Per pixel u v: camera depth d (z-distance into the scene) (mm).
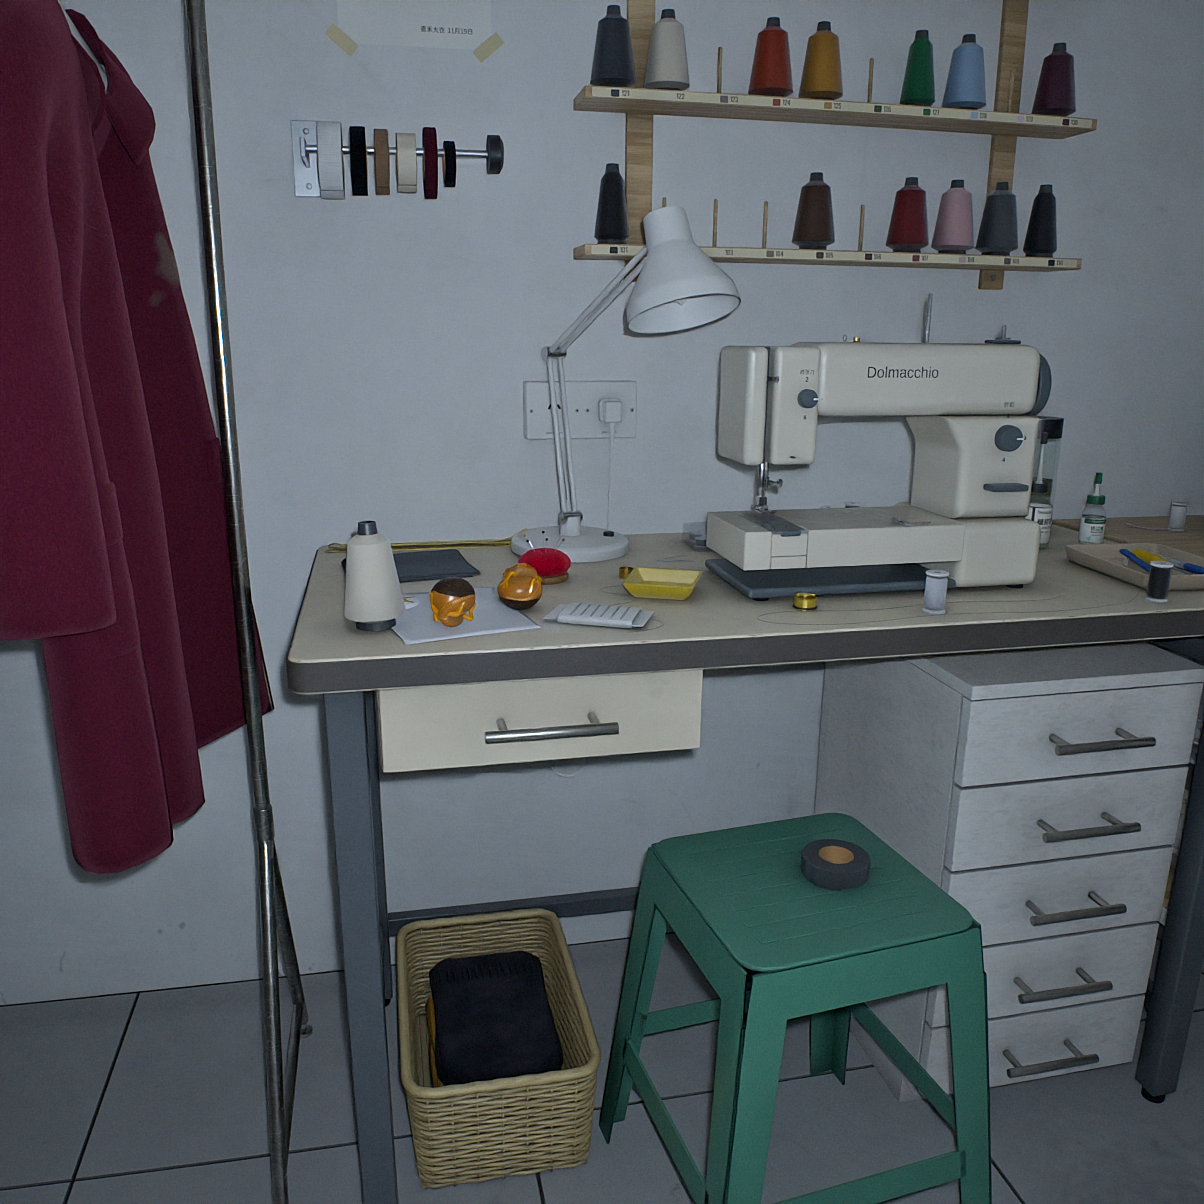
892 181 1549
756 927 1045
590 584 1244
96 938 1607
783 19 1453
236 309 1407
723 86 1461
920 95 1445
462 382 1497
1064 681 1206
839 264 1529
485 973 1497
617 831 1749
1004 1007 1329
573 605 1110
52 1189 1253
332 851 1651
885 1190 1071
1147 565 1295
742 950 1006
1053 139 1583
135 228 1116
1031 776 1237
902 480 1685
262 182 1371
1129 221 1647
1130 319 1694
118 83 1054
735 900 1096
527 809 1703
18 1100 1402
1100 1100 1414
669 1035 1556
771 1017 986
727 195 1504
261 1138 1345
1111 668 1246
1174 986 1347
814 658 1059
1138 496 1789
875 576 1223
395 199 1411
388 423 1490
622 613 1079
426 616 1095
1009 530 1202
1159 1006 1376
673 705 1067
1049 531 1461
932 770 1280
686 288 1111
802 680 1746
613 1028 1572
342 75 1356
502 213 1446
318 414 1467
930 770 1285
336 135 1262
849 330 1598
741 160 1494
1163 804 1293
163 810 1022
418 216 1424
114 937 1613
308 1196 1253
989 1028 1333
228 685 1324
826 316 1584
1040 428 1533
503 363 1502
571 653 1002
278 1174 1181
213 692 1306
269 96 1345
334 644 1000
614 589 1220
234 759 1576
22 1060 1481
